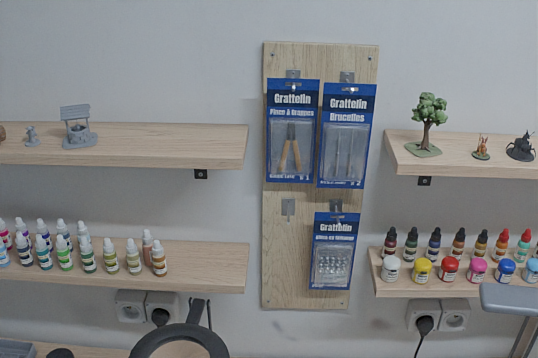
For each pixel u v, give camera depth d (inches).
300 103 32.57
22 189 38.32
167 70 33.27
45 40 32.23
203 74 33.37
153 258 35.51
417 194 37.70
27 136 32.96
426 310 41.81
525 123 34.49
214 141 32.62
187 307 44.15
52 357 42.81
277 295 42.49
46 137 32.84
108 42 32.31
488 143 33.41
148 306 42.20
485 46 31.81
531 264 35.56
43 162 31.15
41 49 32.55
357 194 37.26
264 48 31.93
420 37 31.71
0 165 37.25
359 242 40.07
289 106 32.71
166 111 34.77
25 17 31.40
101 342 47.04
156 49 32.54
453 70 32.75
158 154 30.93
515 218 38.64
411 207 38.30
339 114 32.28
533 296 29.87
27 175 37.65
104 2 30.96
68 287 43.48
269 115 33.10
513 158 31.49
